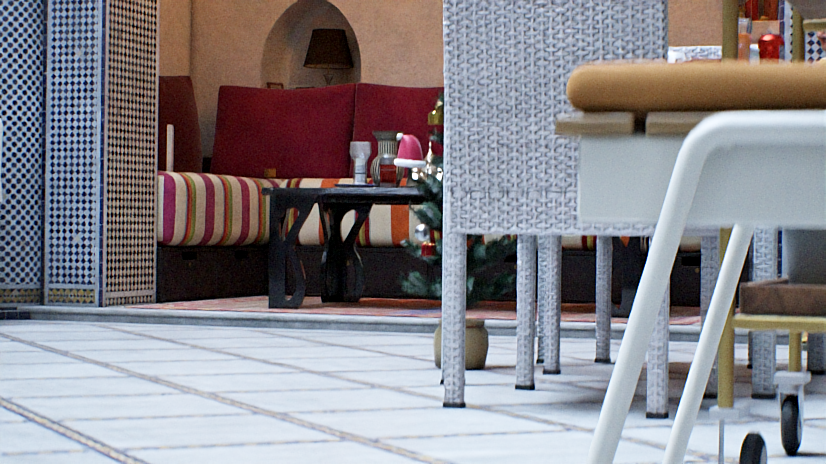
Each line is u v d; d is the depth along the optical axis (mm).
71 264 6827
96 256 6789
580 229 3523
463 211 3617
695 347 5621
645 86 1224
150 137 7118
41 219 6874
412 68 8740
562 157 3529
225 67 9096
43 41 6872
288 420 3370
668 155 1221
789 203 1197
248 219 7860
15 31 6782
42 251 6873
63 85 6840
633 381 1196
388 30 8784
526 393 3980
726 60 2336
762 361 3893
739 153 1207
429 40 8709
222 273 7709
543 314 4857
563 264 7635
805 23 2952
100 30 6783
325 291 7339
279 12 8989
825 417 3527
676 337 5912
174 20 8992
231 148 8824
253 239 7949
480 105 3589
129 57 6948
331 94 8760
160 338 5765
